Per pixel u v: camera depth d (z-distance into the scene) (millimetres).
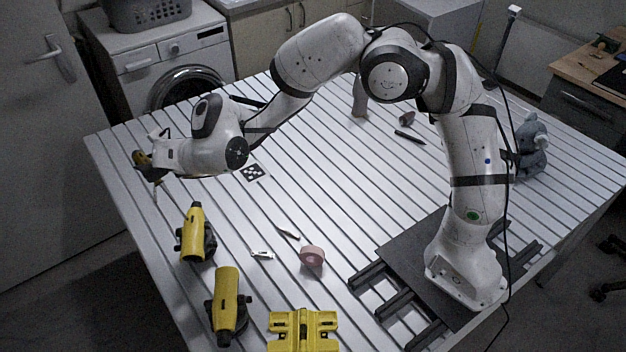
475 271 1011
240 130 890
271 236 1226
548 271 1940
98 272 2056
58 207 1896
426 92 772
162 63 2068
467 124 779
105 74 2294
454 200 834
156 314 1909
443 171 1424
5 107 1523
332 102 1692
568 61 2087
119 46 1913
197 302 1078
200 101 894
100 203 2031
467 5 2258
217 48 2209
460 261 1017
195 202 1177
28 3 1389
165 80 2097
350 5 2607
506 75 3014
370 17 2707
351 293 1115
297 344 985
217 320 927
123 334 1842
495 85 1773
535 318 1919
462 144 802
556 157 1487
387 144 1517
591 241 2226
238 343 1017
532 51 2779
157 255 1175
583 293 2011
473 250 1004
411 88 717
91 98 1709
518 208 1313
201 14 2150
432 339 988
